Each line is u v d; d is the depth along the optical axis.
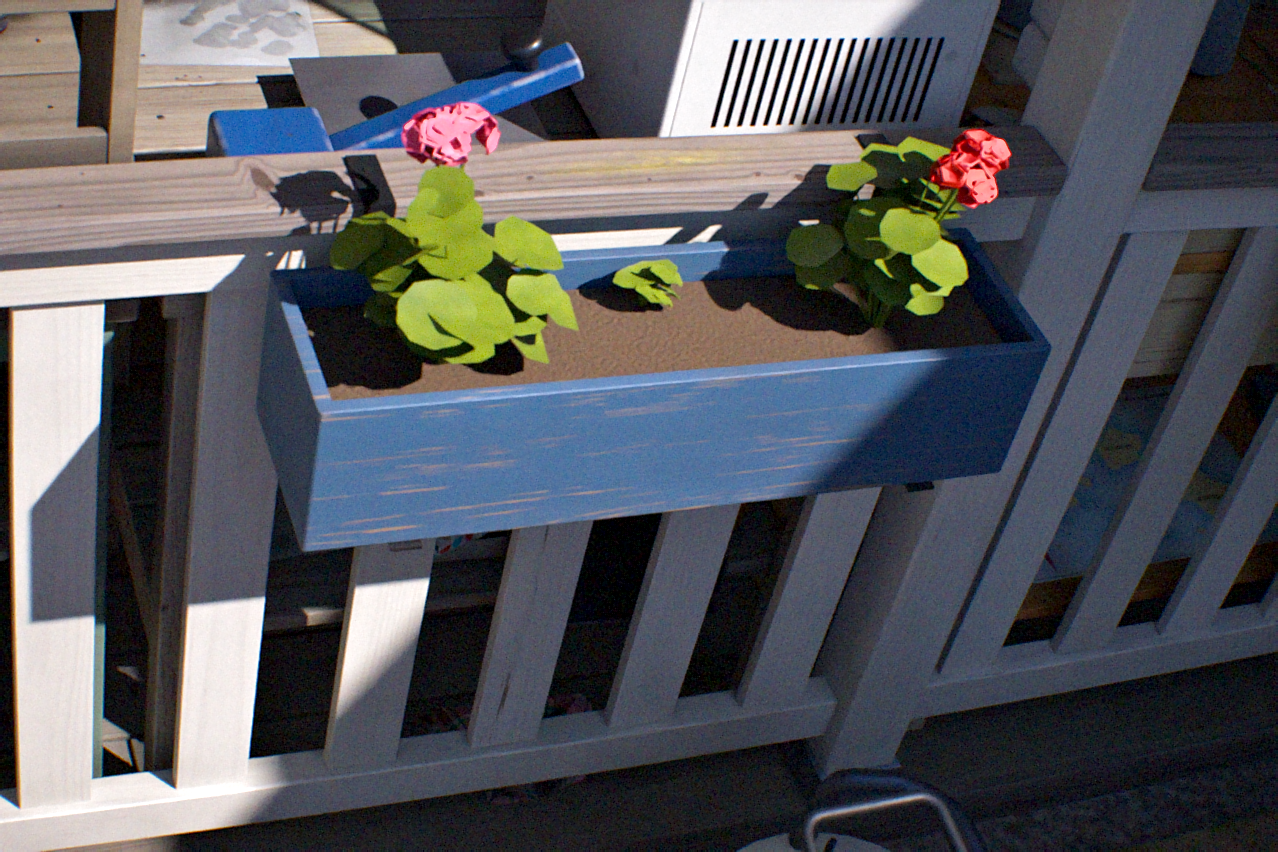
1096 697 2.559
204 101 1.845
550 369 1.561
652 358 1.594
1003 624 2.298
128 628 2.345
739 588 2.586
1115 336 2.014
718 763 2.366
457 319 1.430
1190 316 2.120
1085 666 2.402
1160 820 2.556
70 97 1.812
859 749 2.305
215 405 1.682
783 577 2.111
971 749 2.455
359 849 2.180
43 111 1.789
